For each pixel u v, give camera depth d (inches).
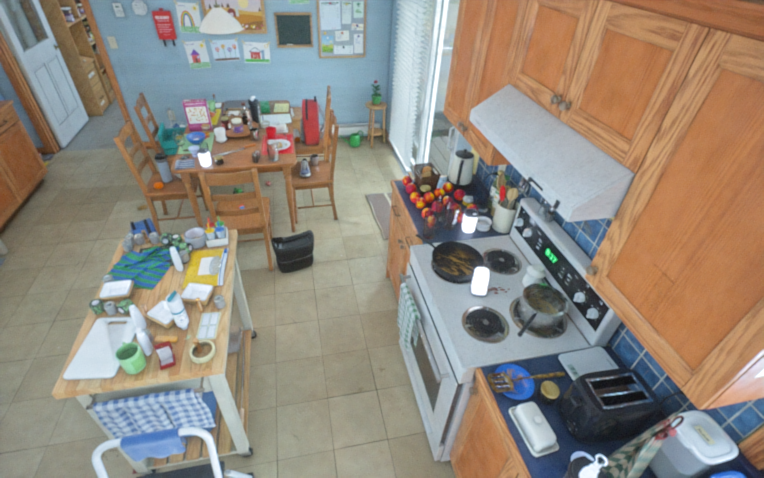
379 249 139.04
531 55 60.27
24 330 108.27
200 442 82.46
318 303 118.95
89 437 87.07
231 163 123.59
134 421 63.21
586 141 50.12
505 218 87.15
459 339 66.65
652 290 43.28
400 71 164.92
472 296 74.34
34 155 157.12
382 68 190.14
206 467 66.56
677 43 37.44
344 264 132.54
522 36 61.41
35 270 126.02
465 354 64.39
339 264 132.47
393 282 118.26
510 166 91.74
